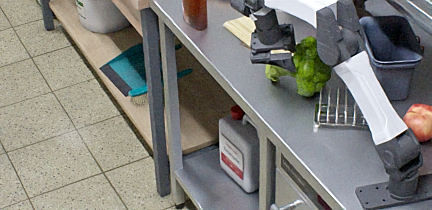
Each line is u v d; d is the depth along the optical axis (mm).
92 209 3190
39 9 4330
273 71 2245
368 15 2392
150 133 3288
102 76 3592
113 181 3308
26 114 3654
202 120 3341
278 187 2293
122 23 3851
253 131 2858
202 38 2450
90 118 3620
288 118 2153
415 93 2219
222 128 2916
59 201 3229
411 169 1868
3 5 4372
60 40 4099
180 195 3133
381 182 1959
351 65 1842
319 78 2165
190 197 2968
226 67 2334
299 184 2164
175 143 2978
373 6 2562
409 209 1888
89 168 3371
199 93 3479
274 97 2223
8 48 4058
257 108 2188
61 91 3777
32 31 4170
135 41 3794
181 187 3112
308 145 2069
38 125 3593
